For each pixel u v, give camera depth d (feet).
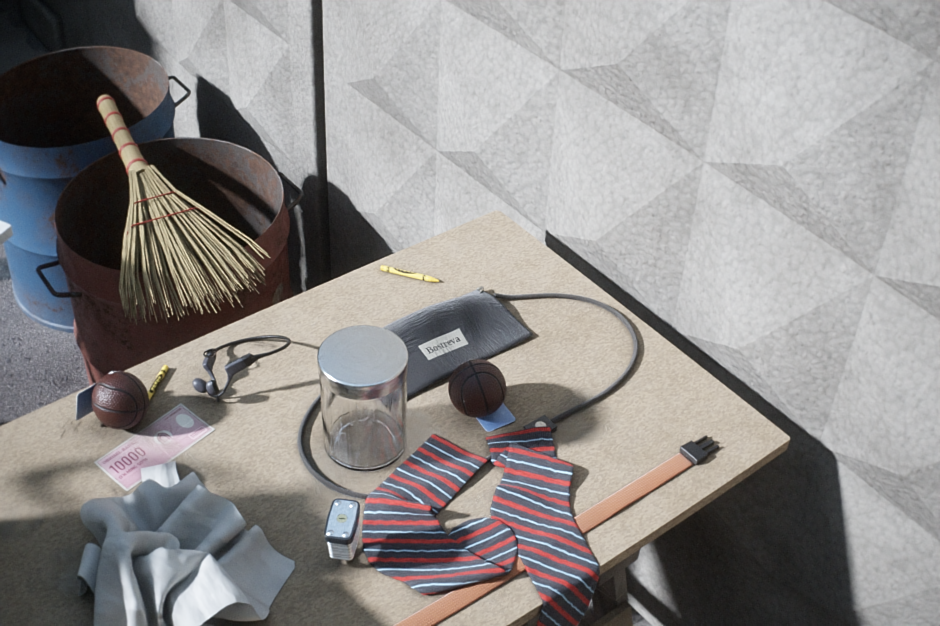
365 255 8.268
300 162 8.482
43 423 4.918
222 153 8.148
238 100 8.814
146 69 9.085
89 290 7.157
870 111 4.316
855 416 4.998
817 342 5.026
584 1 5.398
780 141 4.680
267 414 5.043
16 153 8.012
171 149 8.149
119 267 8.483
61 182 8.144
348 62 7.426
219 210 8.481
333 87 7.731
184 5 9.033
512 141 6.251
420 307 5.627
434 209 7.277
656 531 4.672
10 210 8.432
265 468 4.809
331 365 4.571
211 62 9.009
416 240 7.536
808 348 5.075
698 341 5.678
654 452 4.982
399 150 7.293
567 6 5.560
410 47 6.711
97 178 7.927
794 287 5.007
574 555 4.531
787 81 4.577
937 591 4.943
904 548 5.036
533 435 4.982
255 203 8.272
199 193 8.405
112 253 8.362
